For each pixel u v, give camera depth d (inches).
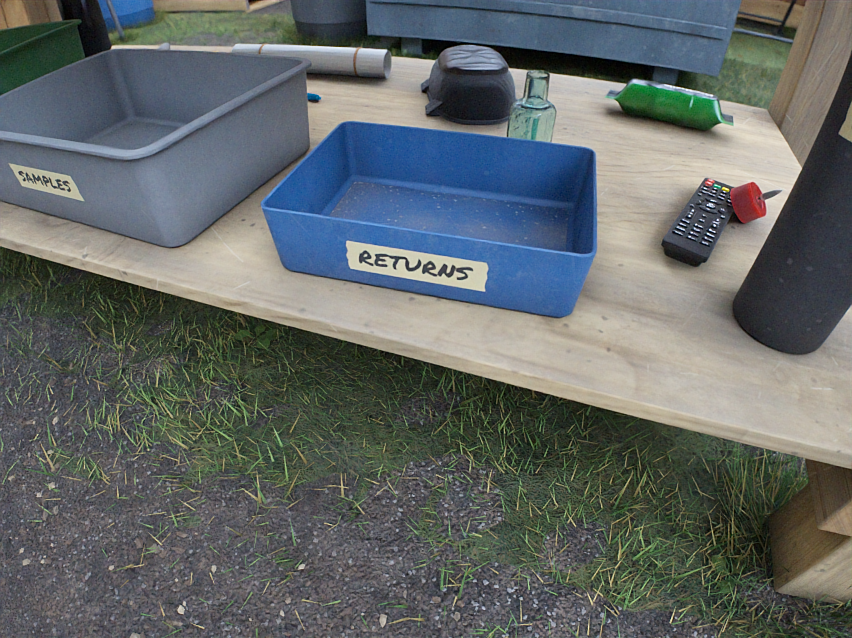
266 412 24.46
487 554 19.28
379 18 65.74
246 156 19.99
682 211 18.93
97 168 16.31
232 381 25.93
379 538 19.87
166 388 25.46
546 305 14.99
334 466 22.20
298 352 27.38
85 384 25.70
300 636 17.11
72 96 24.43
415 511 20.71
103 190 17.15
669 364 14.01
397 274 15.72
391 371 26.33
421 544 19.66
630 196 21.12
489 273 14.67
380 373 26.22
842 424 12.28
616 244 18.43
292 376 26.10
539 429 23.50
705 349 14.43
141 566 18.75
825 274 12.15
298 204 17.71
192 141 16.88
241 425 23.86
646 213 20.09
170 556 19.03
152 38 84.81
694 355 14.26
